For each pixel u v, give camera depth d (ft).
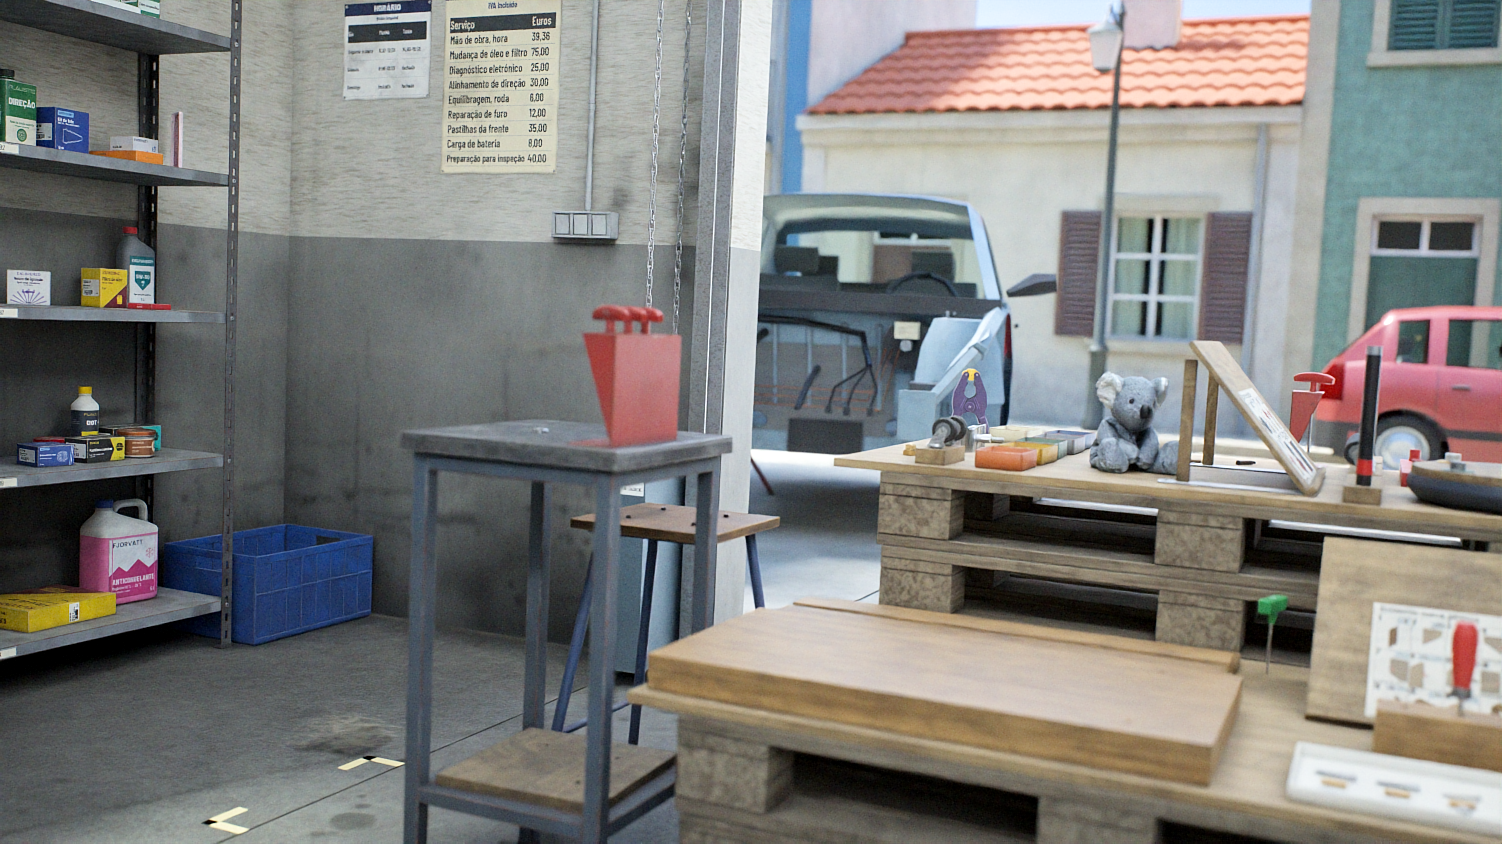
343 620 14.053
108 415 12.852
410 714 7.348
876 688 6.260
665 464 7.243
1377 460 9.571
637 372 6.996
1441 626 6.854
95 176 12.166
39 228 12.049
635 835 8.741
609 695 6.888
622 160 13.037
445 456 7.163
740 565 13.345
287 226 14.745
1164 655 7.366
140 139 12.375
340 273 14.513
